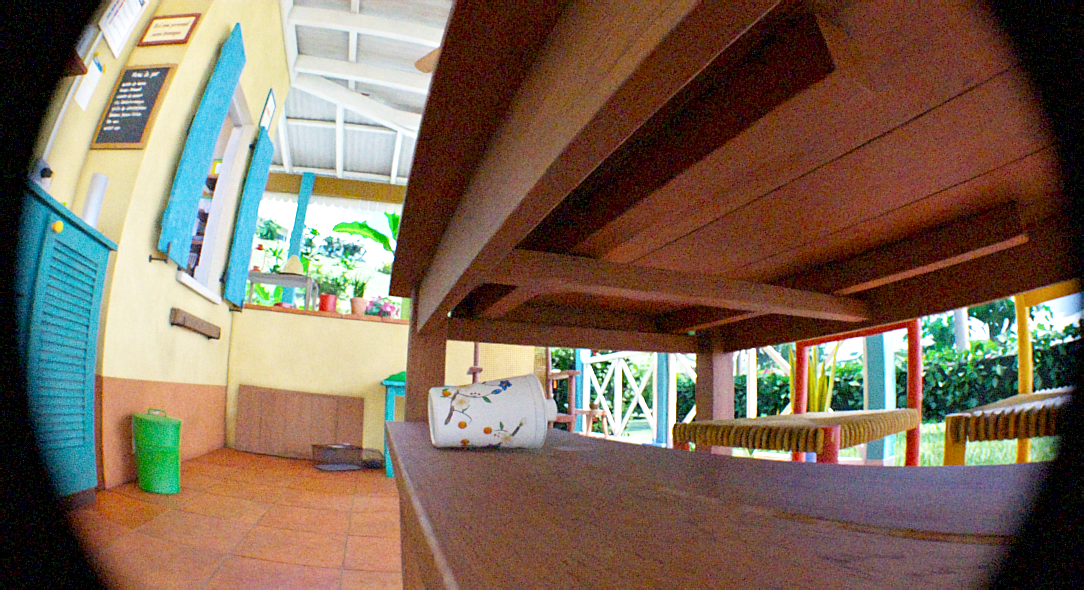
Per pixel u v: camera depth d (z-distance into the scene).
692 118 0.332
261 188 2.891
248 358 2.749
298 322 2.927
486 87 0.322
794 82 0.231
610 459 0.423
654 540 0.165
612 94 0.175
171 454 1.286
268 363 2.797
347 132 4.299
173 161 1.559
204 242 2.390
